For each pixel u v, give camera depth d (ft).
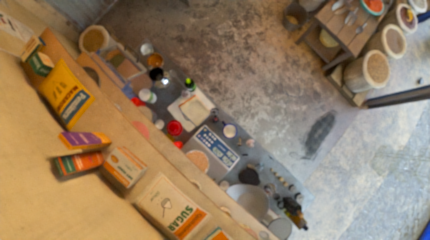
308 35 7.235
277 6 8.060
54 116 2.332
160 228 2.255
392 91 7.839
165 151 3.357
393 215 7.481
